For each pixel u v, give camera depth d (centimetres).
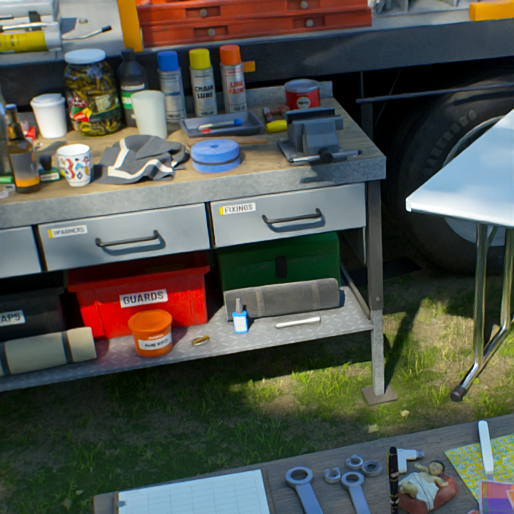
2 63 269.7
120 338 270.7
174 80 269.0
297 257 283.9
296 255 283.3
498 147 273.6
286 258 282.5
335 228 252.8
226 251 278.1
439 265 345.3
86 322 265.8
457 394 283.1
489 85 308.6
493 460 146.9
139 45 273.5
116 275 290.9
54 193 230.5
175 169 241.4
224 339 269.0
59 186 234.4
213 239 251.2
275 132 265.8
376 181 251.4
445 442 151.4
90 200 230.8
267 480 143.7
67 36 296.0
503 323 313.8
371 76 323.8
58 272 264.7
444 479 139.9
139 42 273.1
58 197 228.6
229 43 278.8
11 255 231.5
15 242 230.2
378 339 277.1
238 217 243.4
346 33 286.2
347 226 253.5
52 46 279.2
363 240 336.1
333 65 289.4
